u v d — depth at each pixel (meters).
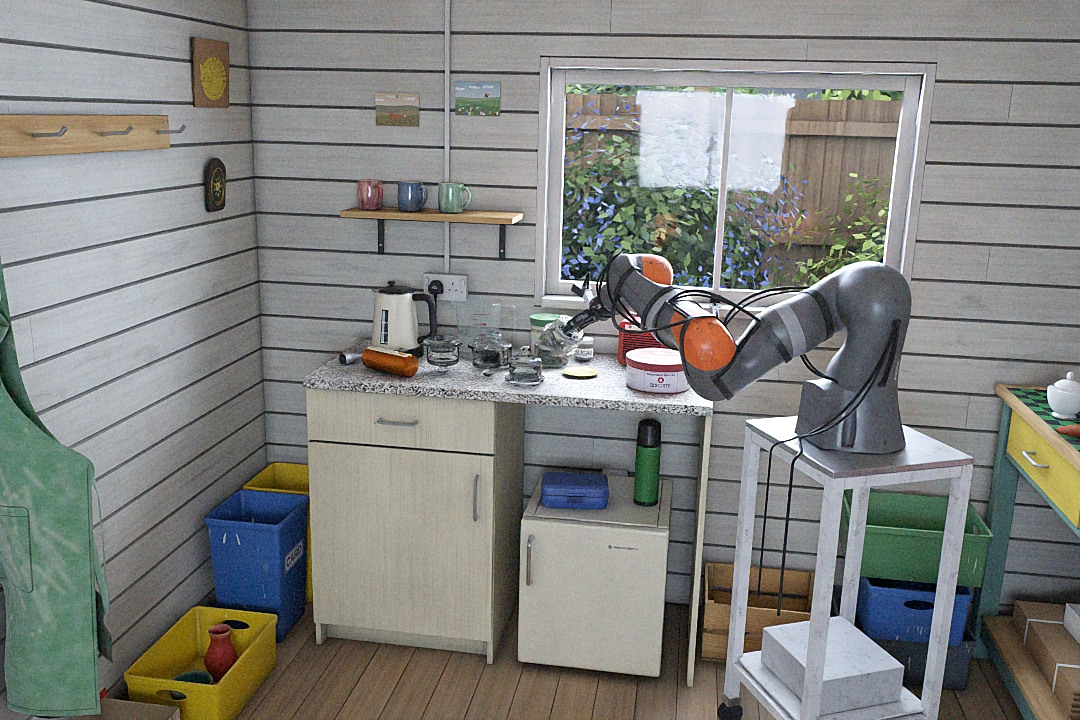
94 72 2.420
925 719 2.486
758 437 2.515
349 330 3.406
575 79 3.115
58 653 2.141
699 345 2.257
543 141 3.142
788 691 2.556
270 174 3.319
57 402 2.359
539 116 3.126
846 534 3.050
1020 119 2.898
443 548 2.955
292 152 3.288
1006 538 3.039
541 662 3.000
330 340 3.427
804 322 2.286
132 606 2.746
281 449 3.559
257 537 3.035
